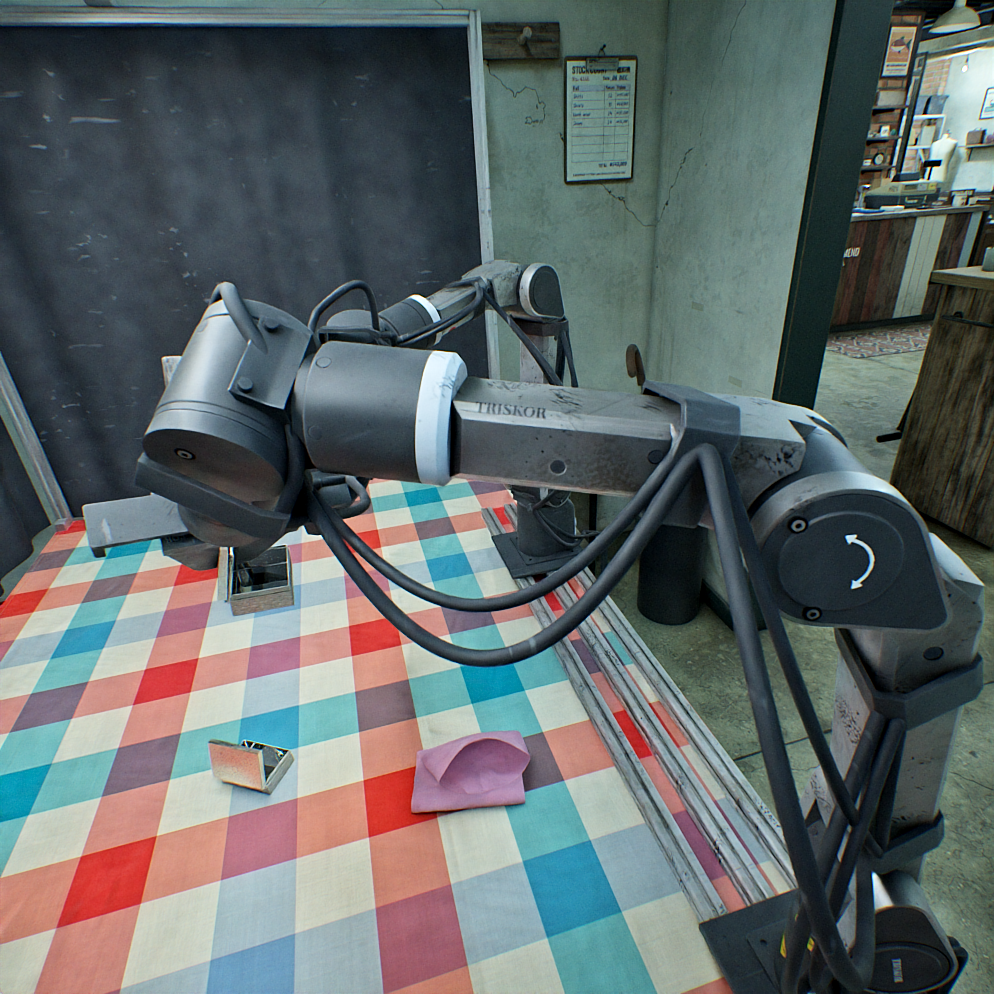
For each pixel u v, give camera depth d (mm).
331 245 1135
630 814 595
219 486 271
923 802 307
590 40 1686
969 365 2174
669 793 613
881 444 3122
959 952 449
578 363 2103
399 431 240
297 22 954
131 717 741
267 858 574
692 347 1876
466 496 1221
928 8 7487
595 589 228
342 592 950
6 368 1063
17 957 509
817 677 1724
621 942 496
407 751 675
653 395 279
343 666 801
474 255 1219
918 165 10349
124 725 730
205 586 983
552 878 545
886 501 214
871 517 216
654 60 1752
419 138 1094
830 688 1686
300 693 762
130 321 1110
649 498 228
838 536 221
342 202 1114
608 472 246
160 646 856
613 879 541
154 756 687
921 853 318
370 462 251
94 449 1185
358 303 1198
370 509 1192
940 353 2271
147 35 940
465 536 1082
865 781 293
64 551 1106
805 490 221
